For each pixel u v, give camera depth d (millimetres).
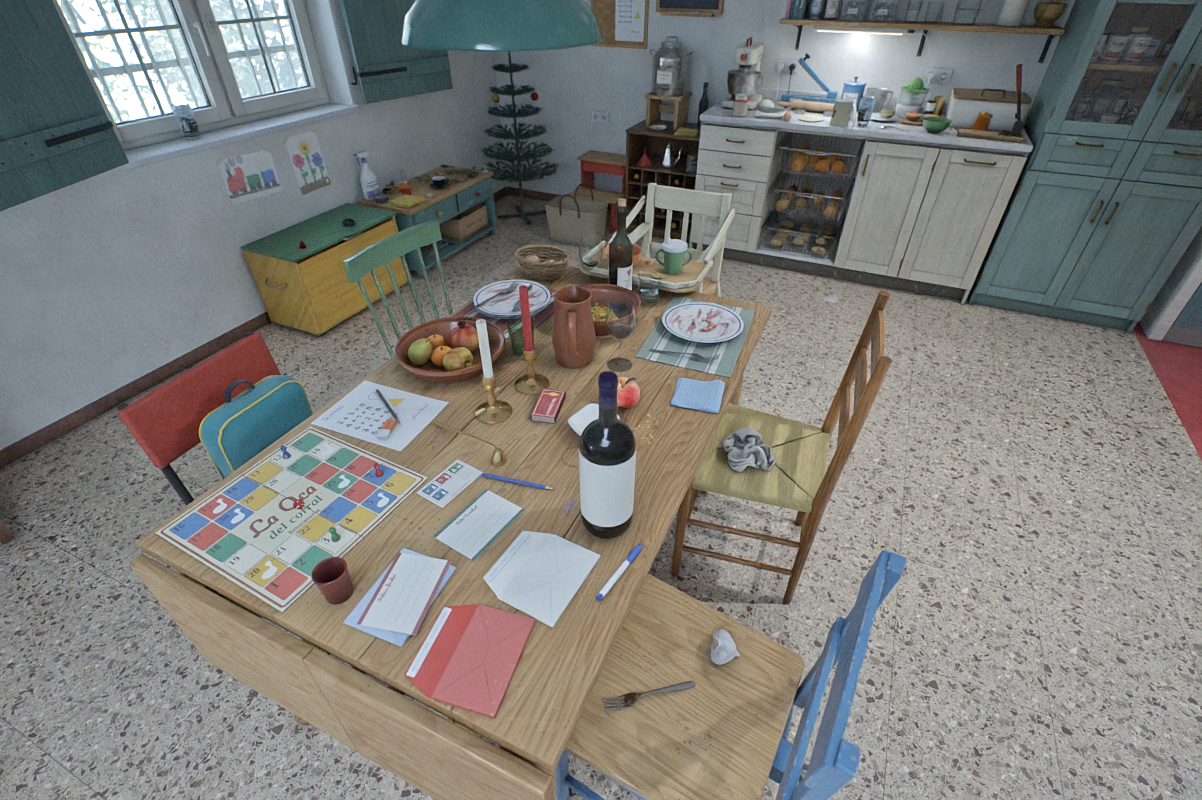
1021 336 3139
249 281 3069
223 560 1053
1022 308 3349
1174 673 1653
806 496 1593
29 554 1978
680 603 1324
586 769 1455
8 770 1451
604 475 979
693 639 1254
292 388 1460
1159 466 2332
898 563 862
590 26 933
